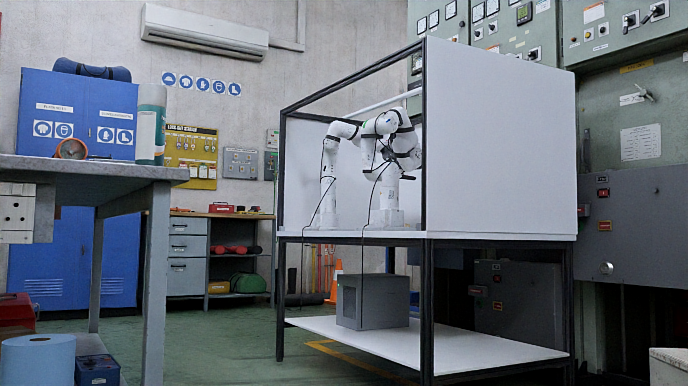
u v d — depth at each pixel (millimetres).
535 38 2636
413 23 3530
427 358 1834
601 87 2446
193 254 4751
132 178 1176
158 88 1235
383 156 2691
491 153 2027
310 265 5956
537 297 2531
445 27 3243
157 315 1199
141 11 5207
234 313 4742
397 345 2302
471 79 1999
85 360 1627
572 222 2238
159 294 1204
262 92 5796
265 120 5793
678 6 2044
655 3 2120
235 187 5575
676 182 2007
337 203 3237
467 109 1979
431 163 1877
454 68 1960
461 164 1947
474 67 2011
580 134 2528
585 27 2394
